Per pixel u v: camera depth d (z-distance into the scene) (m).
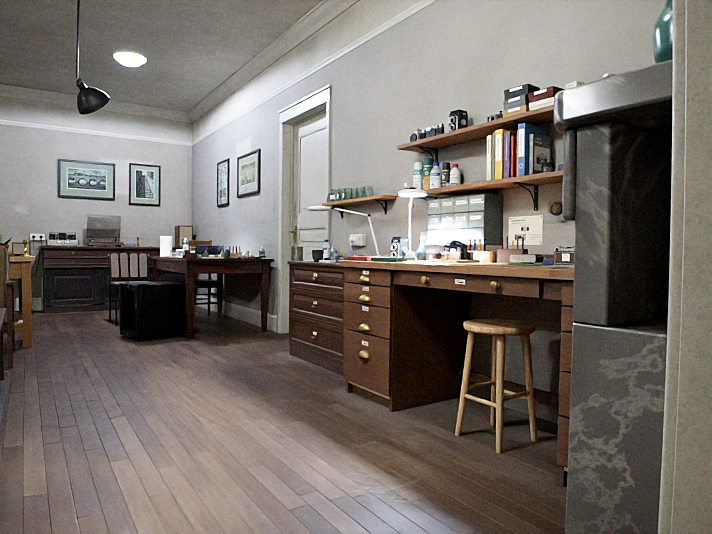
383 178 3.591
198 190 7.360
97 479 1.774
